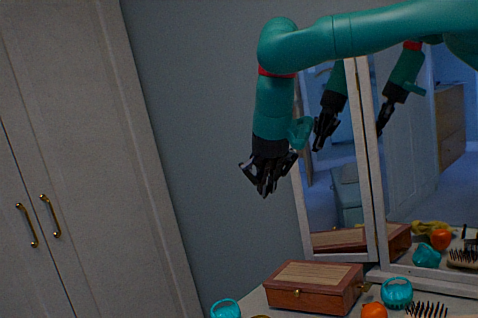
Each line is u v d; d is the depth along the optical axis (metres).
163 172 1.727
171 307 1.798
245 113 1.361
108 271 1.559
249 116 1.356
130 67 1.540
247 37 1.242
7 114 1.241
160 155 1.702
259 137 0.834
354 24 0.666
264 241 1.541
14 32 1.229
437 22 0.633
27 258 1.330
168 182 1.739
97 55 1.439
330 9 1.061
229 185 1.534
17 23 1.232
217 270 1.774
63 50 1.348
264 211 1.482
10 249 1.291
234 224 1.600
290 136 0.817
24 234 1.316
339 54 0.695
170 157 1.670
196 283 1.905
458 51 0.690
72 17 1.357
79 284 1.474
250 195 1.492
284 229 1.460
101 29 1.445
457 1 0.624
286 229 1.454
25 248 1.322
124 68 1.522
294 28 0.713
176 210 1.781
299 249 1.455
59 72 1.347
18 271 1.315
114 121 1.518
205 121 1.480
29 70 1.275
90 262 1.502
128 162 1.579
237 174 1.489
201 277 1.863
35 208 1.335
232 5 1.227
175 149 1.633
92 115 1.451
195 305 1.897
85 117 1.433
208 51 1.349
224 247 1.688
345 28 0.669
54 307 1.412
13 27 1.225
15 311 1.315
